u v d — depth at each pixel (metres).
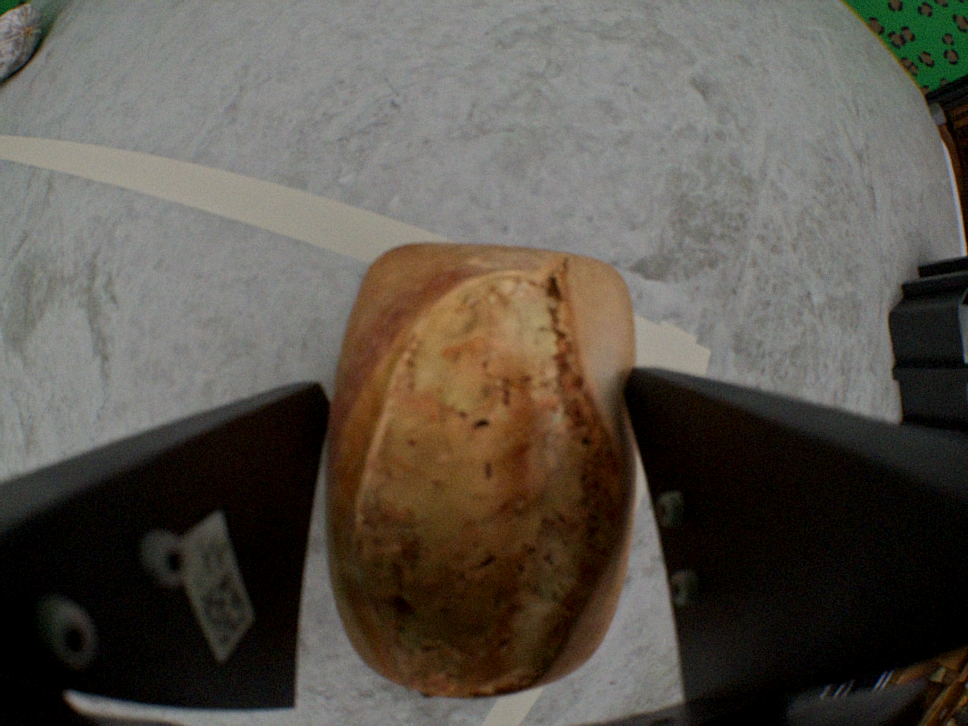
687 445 0.065
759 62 0.149
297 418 0.080
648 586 0.139
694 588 0.057
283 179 0.124
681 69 0.142
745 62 0.148
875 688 0.124
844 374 0.152
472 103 0.132
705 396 0.059
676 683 0.142
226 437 0.053
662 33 0.142
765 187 0.146
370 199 0.128
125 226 0.116
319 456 0.090
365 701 0.126
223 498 0.050
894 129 0.170
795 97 0.152
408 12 0.129
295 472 0.076
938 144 0.188
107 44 0.108
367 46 0.127
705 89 0.144
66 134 0.108
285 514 0.069
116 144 0.114
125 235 0.116
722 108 0.145
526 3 0.134
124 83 0.112
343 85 0.126
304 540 0.076
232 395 0.123
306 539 0.077
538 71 0.135
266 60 0.122
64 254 0.111
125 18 0.108
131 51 0.111
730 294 0.143
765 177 0.147
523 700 0.133
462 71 0.131
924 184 0.174
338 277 0.127
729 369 0.143
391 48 0.128
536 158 0.134
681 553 0.065
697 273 0.141
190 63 0.117
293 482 0.075
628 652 0.139
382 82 0.128
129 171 0.115
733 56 0.147
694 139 0.142
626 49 0.139
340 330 0.127
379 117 0.128
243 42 0.120
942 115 0.173
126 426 0.117
